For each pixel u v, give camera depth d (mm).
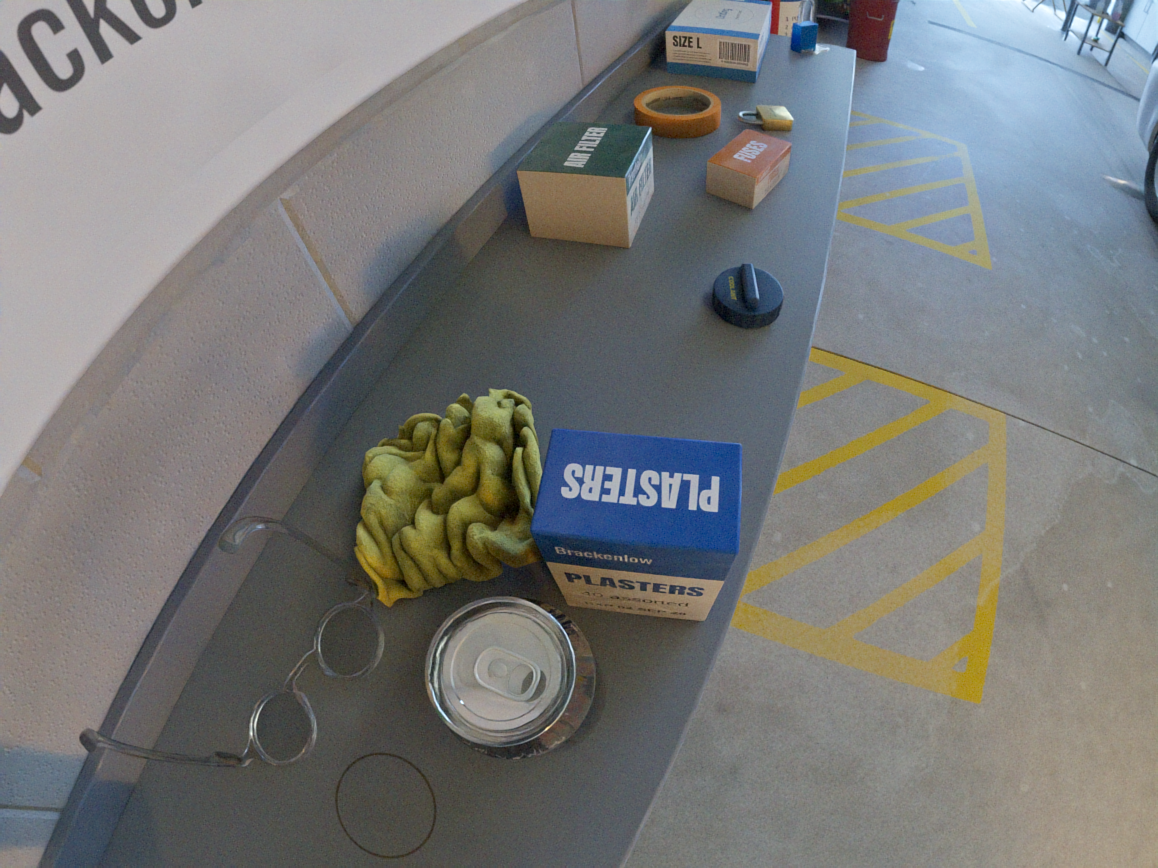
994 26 3255
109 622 231
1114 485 1032
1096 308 1361
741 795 869
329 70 106
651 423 341
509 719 170
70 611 205
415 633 286
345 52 108
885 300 1480
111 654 233
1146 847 552
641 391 355
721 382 351
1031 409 1206
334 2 97
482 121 417
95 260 74
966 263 1534
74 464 199
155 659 251
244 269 268
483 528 276
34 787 177
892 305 1466
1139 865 538
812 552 1116
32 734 179
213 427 280
